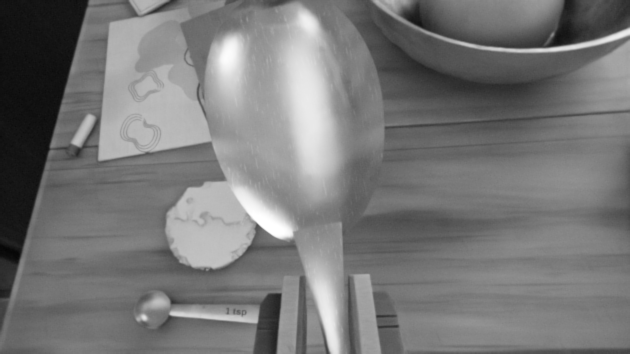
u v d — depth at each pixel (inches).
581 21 16.60
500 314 13.60
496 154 15.66
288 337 5.09
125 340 14.75
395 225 15.12
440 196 15.32
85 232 16.52
